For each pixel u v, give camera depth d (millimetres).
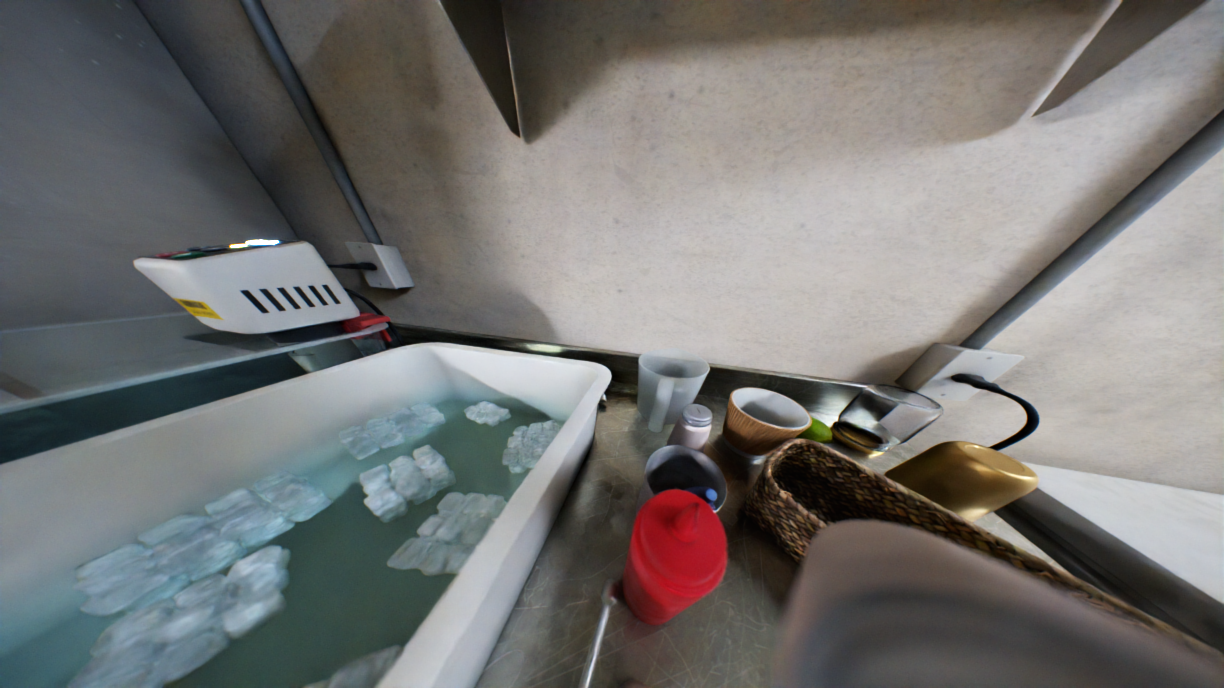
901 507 218
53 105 274
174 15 336
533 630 168
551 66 283
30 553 134
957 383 353
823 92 250
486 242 432
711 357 469
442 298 533
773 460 236
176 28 345
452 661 106
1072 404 374
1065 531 279
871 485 234
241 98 381
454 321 567
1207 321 287
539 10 260
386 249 463
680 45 253
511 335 553
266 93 369
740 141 285
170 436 169
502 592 145
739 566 211
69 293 299
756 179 302
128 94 308
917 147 258
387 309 595
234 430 194
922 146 257
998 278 306
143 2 336
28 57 260
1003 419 412
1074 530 274
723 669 156
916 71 231
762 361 449
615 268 408
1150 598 228
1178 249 259
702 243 357
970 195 270
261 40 313
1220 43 192
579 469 293
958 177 264
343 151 394
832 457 257
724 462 322
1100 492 302
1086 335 320
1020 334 335
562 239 399
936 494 260
